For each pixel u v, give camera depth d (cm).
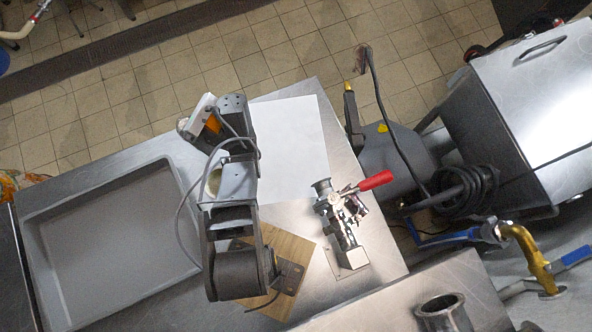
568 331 48.6
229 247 84.6
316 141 92.9
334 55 199.3
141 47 215.1
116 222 87.8
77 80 196.9
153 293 78.4
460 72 111.5
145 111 192.0
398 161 126.5
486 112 103.0
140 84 195.9
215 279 44.6
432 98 192.7
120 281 84.4
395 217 109.5
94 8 208.4
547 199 92.3
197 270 79.5
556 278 69.7
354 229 87.4
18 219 88.5
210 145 78.3
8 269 86.1
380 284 84.2
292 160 91.7
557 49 102.1
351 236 73.3
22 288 85.0
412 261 140.6
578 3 171.1
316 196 89.4
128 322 82.5
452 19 204.7
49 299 79.8
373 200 89.1
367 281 84.4
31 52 201.6
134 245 86.4
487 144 108.3
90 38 203.4
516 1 186.4
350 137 106.6
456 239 90.0
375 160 126.7
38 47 202.4
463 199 88.8
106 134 189.0
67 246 86.4
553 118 96.9
